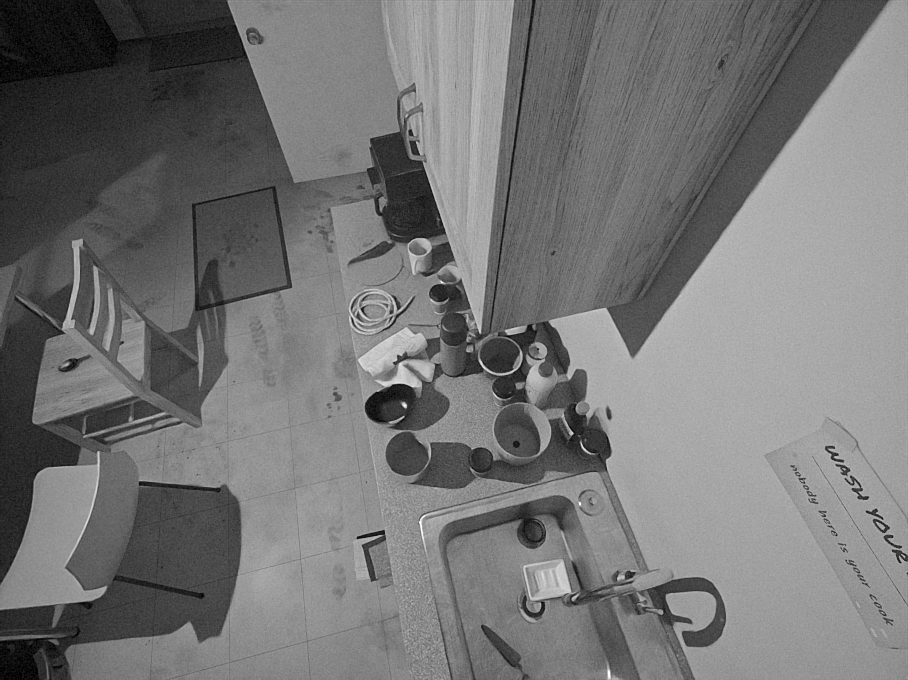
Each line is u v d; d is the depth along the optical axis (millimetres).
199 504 2155
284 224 3036
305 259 2881
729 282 684
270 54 2495
